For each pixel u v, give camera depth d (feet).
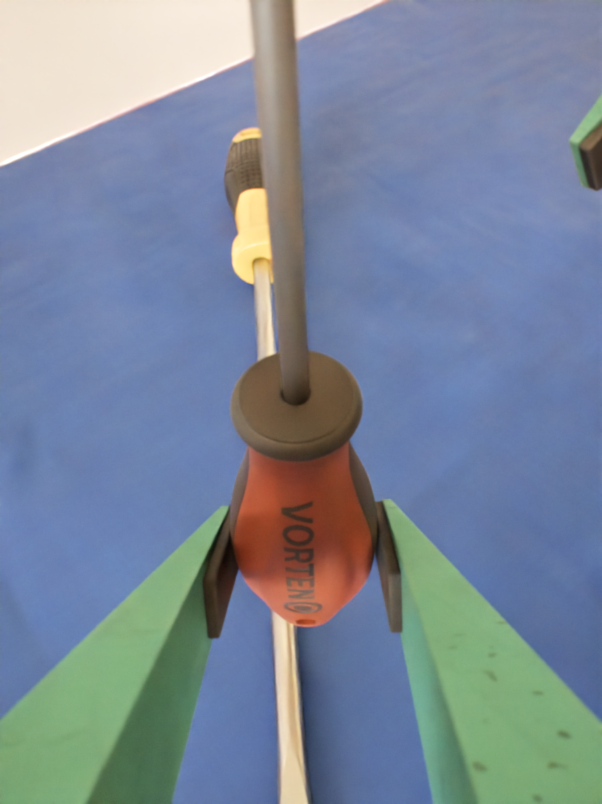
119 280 1.047
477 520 0.696
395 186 1.139
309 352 0.295
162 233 1.122
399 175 1.161
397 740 0.565
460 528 0.692
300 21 1.615
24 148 1.370
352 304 0.947
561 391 0.799
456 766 0.195
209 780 0.561
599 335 0.853
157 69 1.455
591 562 0.651
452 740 0.200
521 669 0.224
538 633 0.611
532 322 0.882
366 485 0.343
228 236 1.094
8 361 0.947
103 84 1.399
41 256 1.116
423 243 1.023
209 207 1.160
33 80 1.308
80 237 1.142
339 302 0.953
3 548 0.738
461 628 0.254
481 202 1.079
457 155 1.184
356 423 0.277
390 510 0.408
